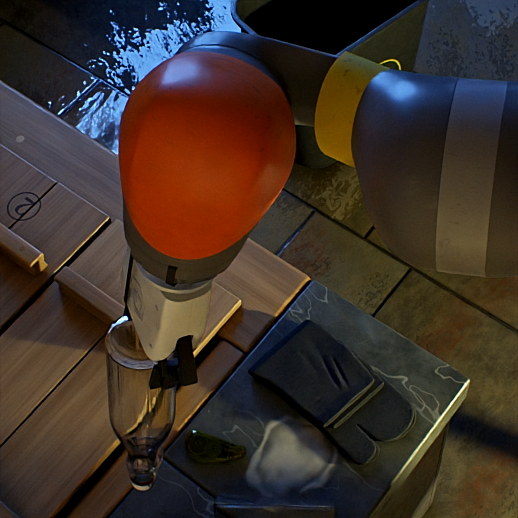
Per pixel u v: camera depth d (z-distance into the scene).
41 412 1.391
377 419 1.355
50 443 1.367
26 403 1.400
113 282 1.489
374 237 2.126
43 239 1.537
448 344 1.988
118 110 2.354
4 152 1.628
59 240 1.534
